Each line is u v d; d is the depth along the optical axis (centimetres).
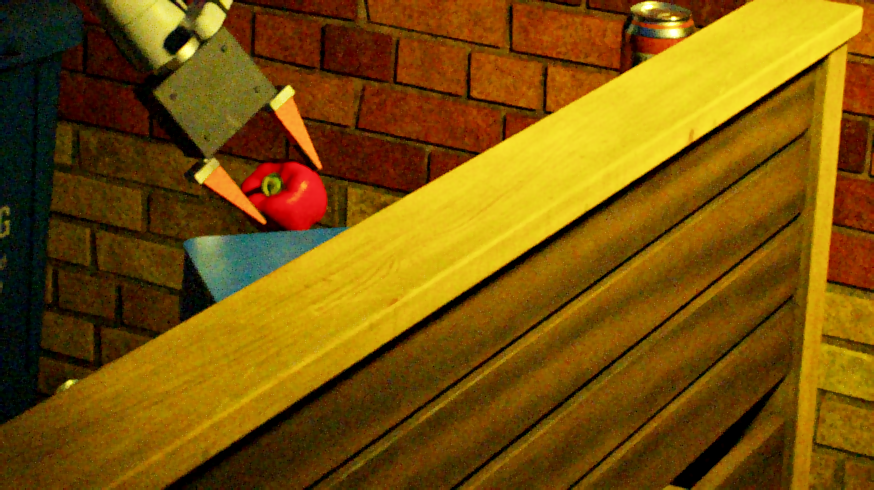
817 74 226.8
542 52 331.6
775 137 219.9
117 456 133.1
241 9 351.2
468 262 163.8
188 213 364.2
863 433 324.8
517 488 182.7
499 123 337.9
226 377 143.5
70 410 138.3
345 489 158.3
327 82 347.8
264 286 157.0
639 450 203.6
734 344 219.9
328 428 154.8
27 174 349.5
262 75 247.8
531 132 189.2
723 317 216.1
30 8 344.4
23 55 333.6
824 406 326.4
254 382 143.0
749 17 223.7
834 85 228.2
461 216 170.9
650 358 202.1
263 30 350.4
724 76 205.7
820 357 324.7
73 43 347.6
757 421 238.6
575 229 183.8
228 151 358.3
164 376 143.2
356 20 343.9
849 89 313.5
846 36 226.2
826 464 328.4
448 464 171.4
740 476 227.8
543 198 175.2
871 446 324.8
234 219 360.8
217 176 247.6
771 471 235.7
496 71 335.3
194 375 143.6
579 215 179.0
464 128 339.9
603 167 182.2
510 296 175.6
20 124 345.4
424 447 167.5
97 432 135.8
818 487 329.7
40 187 351.8
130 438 135.2
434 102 341.1
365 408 158.8
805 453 240.2
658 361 203.9
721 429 220.8
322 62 348.2
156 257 368.8
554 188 177.3
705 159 205.3
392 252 163.8
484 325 172.6
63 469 131.3
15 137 345.2
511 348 178.5
